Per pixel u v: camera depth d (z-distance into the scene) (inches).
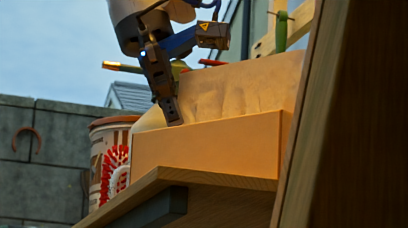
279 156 45.09
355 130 22.69
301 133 23.85
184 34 53.68
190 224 51.48
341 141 22.52
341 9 23.80
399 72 23.37
